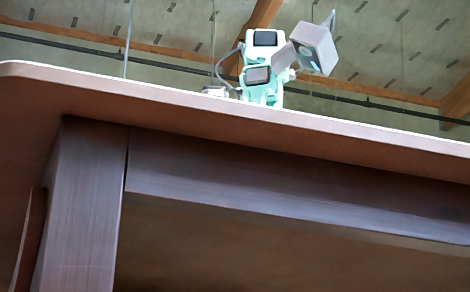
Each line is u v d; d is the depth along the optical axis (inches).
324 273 67.53
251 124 49.15
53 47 400.00
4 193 58.22
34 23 399.97
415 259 64.35
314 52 53.36
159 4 385.31
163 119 49.14
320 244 62.86
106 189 48.06
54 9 390.04
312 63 54.45
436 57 408.14
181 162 49.75
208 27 396.77
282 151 51.60
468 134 439.38
